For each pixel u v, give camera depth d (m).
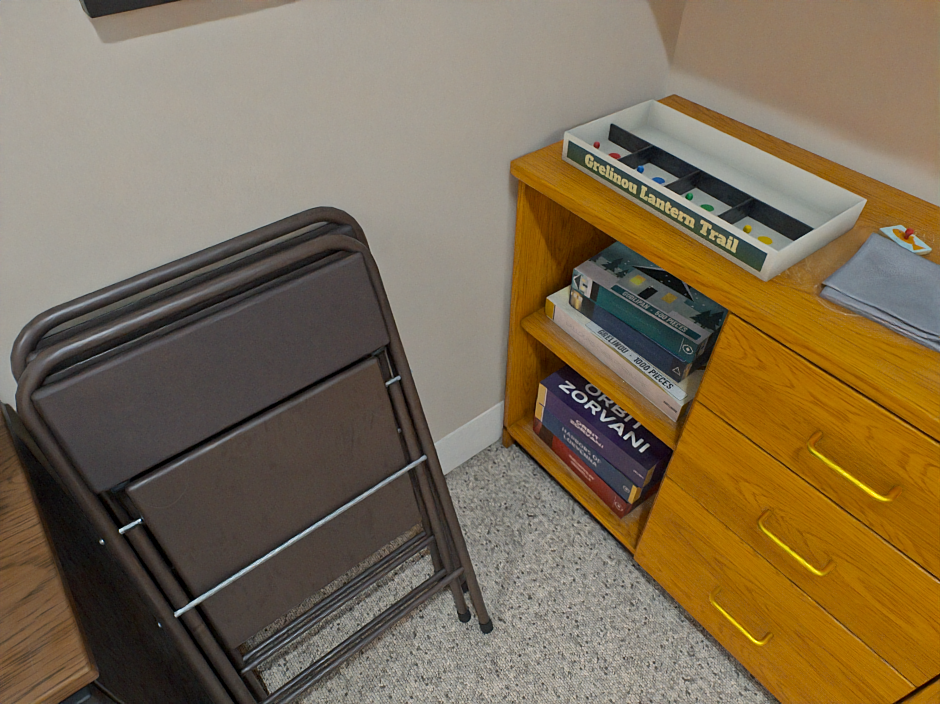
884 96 0.960
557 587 1.356
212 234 0.816
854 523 0.811
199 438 0.818
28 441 0.817
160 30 0.650
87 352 0.748
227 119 0.744
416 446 1.056
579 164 1.015
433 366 1.291
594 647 1.270
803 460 0.832
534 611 1.320
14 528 0.618
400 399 1.004
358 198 0.930
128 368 0.746
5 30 0.573
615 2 1.033
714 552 1.074
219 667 0.961
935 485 0.699
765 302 0.795
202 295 0.785
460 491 1.521
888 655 0.865
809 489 0.846
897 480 0.734
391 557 1.221
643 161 1.017
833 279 0.805
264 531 0.935
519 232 1.145
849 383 0.728
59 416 0.718
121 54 0.640
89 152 0.672
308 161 0.843
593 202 0.954
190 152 0.739
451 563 1.201
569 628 1.296
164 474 0.802
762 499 0.925
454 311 1.231
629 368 1.153
